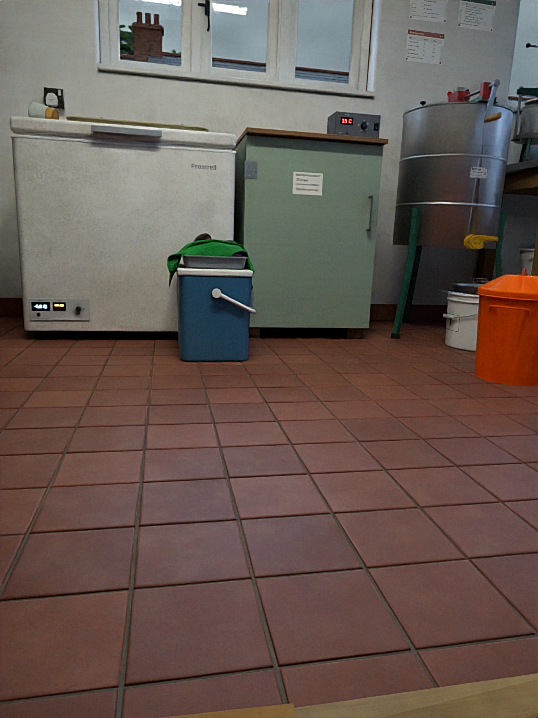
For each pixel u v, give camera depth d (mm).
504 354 1748
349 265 2380
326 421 1327
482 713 279
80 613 624
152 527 814
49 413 1304
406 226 2545
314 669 557
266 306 2347
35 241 2065
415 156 2459
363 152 2278
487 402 1551
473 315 2261
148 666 551
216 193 2158
